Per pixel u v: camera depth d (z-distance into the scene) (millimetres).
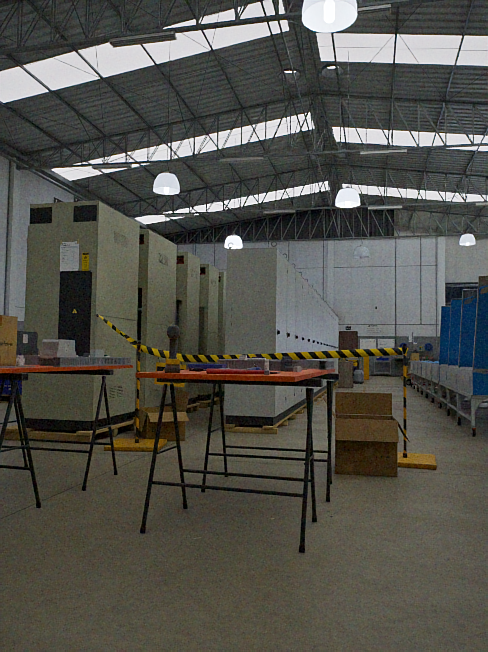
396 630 1808
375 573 2281
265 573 2265
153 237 6948
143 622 1837
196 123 16833
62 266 5613
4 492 3504
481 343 6179
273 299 6377
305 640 1736
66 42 10164
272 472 4219
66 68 13173
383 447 4148
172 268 7610
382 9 8899
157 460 4627
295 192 24718
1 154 16110
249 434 6218
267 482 3885
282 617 1886
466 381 6714
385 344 26059
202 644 1703
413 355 19509
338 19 6073
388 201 25695
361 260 26544
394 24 12047
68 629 1783
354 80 14785
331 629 1808
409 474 4219
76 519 2959
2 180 16783
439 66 13459
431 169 20610
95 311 5505
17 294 17502
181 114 15163
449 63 13292
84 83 13907
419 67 13683
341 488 3740
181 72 13941
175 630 1787
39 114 15202
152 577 2207
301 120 17548
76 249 5589
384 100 15341
